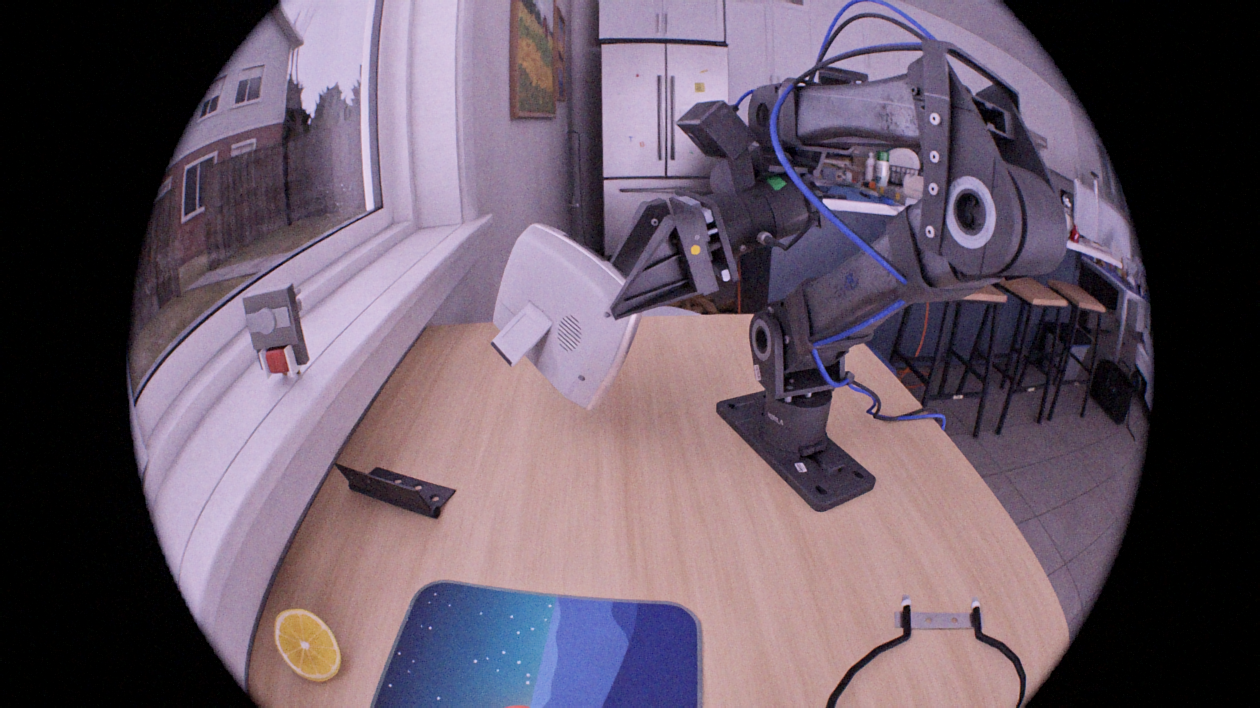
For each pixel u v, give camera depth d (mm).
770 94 388
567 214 3722
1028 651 231
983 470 1712
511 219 1554
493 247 1309
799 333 403
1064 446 1763
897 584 338
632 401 593
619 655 300
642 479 470
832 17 3295
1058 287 1892
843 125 306
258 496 276
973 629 278
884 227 2179
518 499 443
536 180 2090
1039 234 188
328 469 461
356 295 622
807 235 2187
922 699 236
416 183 957
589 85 3947
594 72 3895
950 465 463
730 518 421
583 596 346
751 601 340
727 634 315
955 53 194
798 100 348
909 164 2241
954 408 2142
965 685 233
